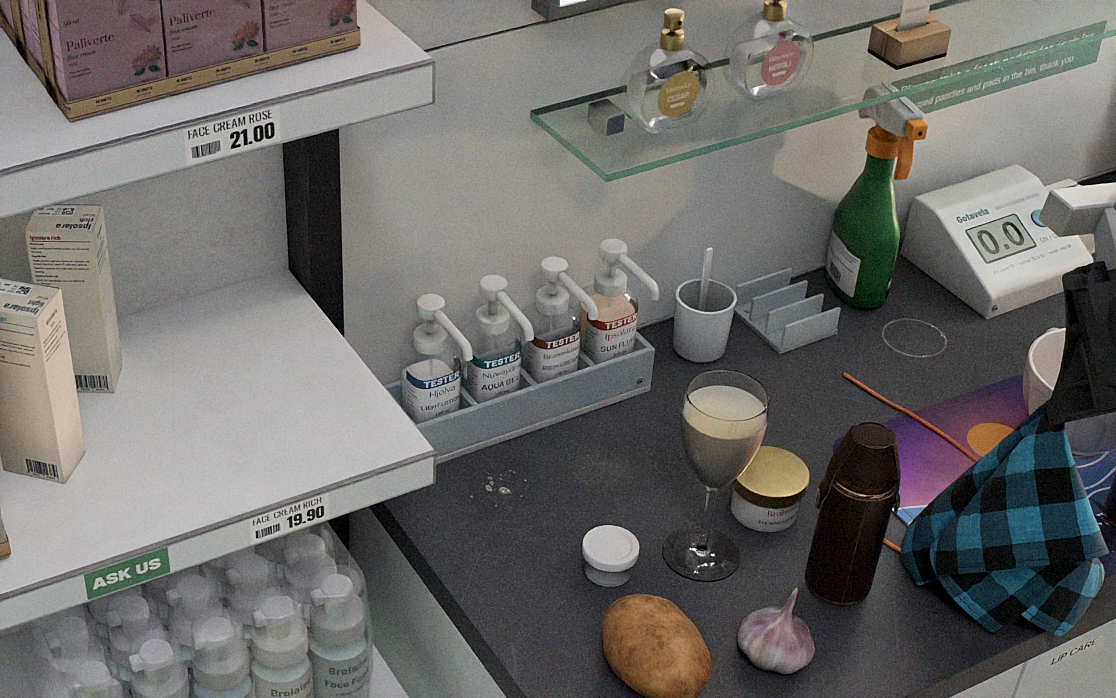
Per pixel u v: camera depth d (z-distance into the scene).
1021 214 1.594
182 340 1.289
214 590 1.367
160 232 1.289
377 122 1.314
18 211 0.924
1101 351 1.040
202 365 1.262
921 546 1.269
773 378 1.505
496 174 1.396
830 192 1.586
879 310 1.579
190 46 0.949
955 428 1.429
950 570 1.217
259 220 1.321
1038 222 1.589
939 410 1.450
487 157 1.381
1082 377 1.096
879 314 1.574
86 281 1.177
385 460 1.161
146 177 0.946
